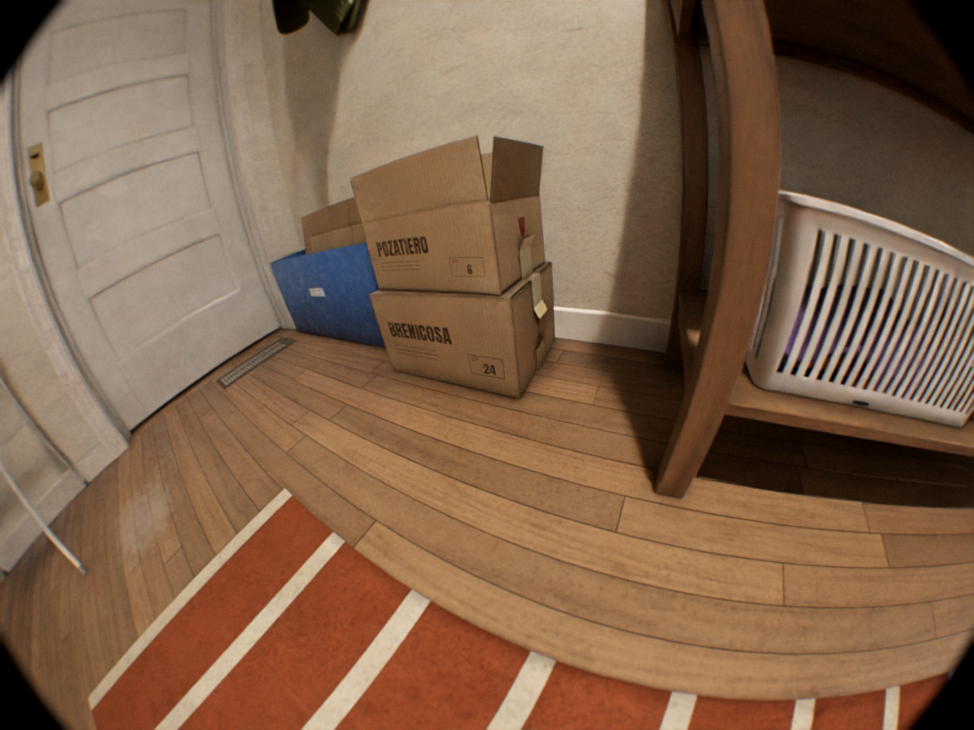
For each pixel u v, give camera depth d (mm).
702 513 303
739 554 241
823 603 141
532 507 369
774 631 150
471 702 173
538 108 472
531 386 591
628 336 646
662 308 580
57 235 272
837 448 293
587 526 331
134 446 544
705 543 269
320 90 632
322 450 503
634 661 185
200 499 398
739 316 197
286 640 215
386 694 178
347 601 268
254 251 960
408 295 553
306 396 668
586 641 215
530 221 511
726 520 283
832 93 168
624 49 331
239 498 407
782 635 141
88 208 352
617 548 297
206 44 438
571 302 683
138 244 556
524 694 176
